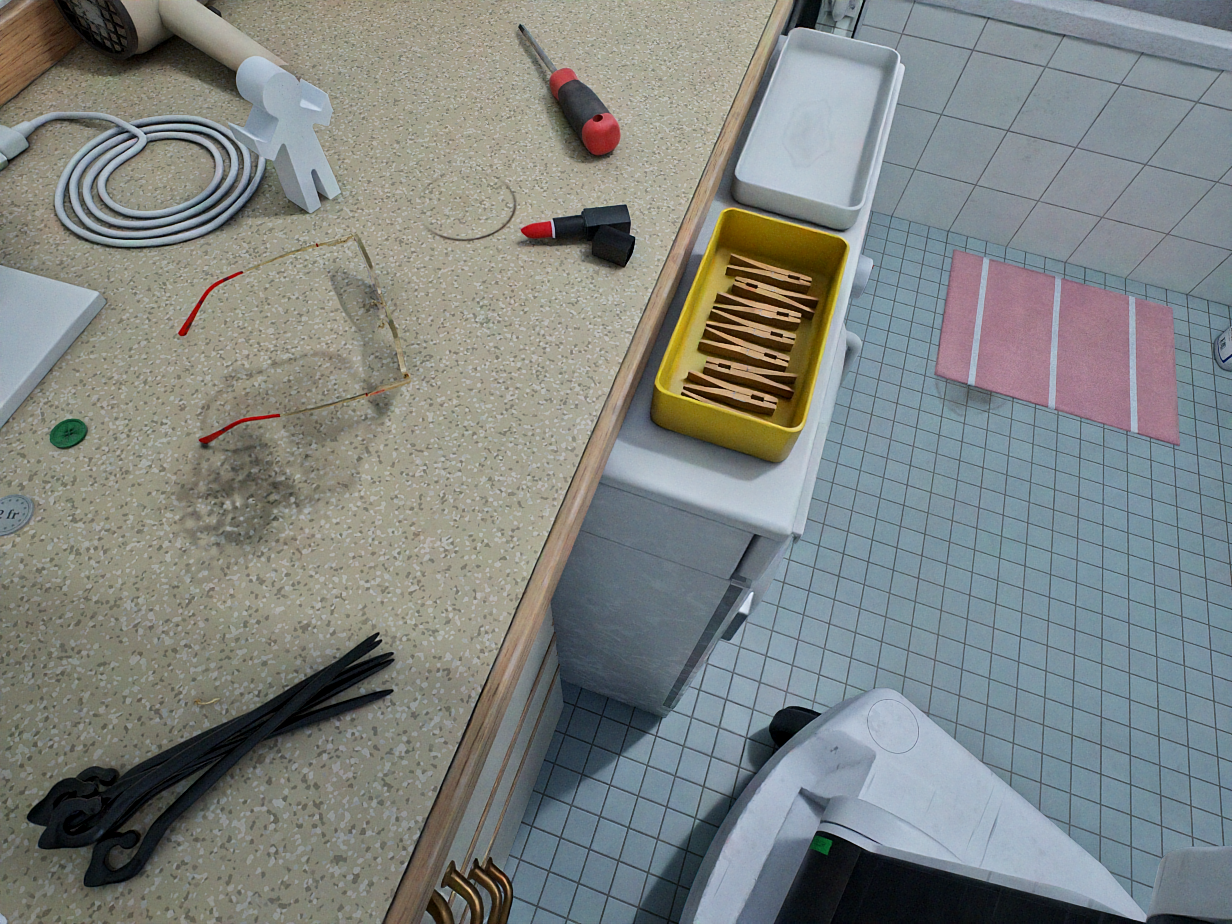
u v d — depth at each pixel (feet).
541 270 1.814
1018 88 5.010
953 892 1.889
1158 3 5.982
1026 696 4.251
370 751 1.254
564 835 3.802
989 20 4.725
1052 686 4.286
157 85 2.105
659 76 2.222
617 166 2.014
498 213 1.905
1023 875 2.704
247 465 1.514
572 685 4.178
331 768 1.238
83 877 1.147
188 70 2.144
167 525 1.442
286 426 1.564
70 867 1.153
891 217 6.189
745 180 2.111
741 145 2.327
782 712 3.758
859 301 5.708
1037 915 1.625
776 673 4.259
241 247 1.811
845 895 2.277
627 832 3.820
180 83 2.114
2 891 1.133
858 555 4.647
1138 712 4.232
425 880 1.170
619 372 1.674
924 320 5.638
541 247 1.852
